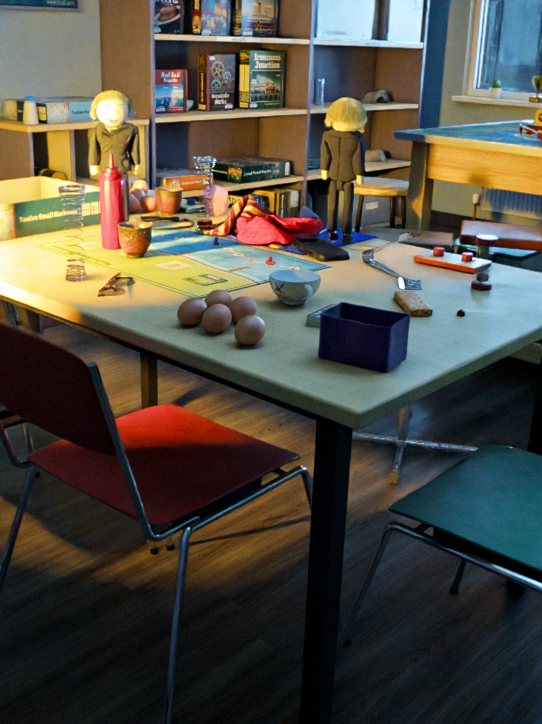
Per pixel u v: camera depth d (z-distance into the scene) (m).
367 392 1.192
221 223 2.189
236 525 2.275
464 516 1.464
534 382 3.315
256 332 1.338
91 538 2.192
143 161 3.876
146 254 1.892
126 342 1.528
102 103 1.955
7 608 1.910
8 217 1.982
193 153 4.585
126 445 1.681
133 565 2.086
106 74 4.006
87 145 3.799
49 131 3.628
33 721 1.593
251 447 1.697
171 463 1.618
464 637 1.866
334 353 1.298
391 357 1.266
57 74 3.867
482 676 1.749
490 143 2.950
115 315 1.482
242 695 1.680
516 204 5.667
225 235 2.092
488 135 3.151
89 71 3.988
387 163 5.414
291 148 4.782
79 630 1.848
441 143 3.078
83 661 1.756
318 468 1.271
